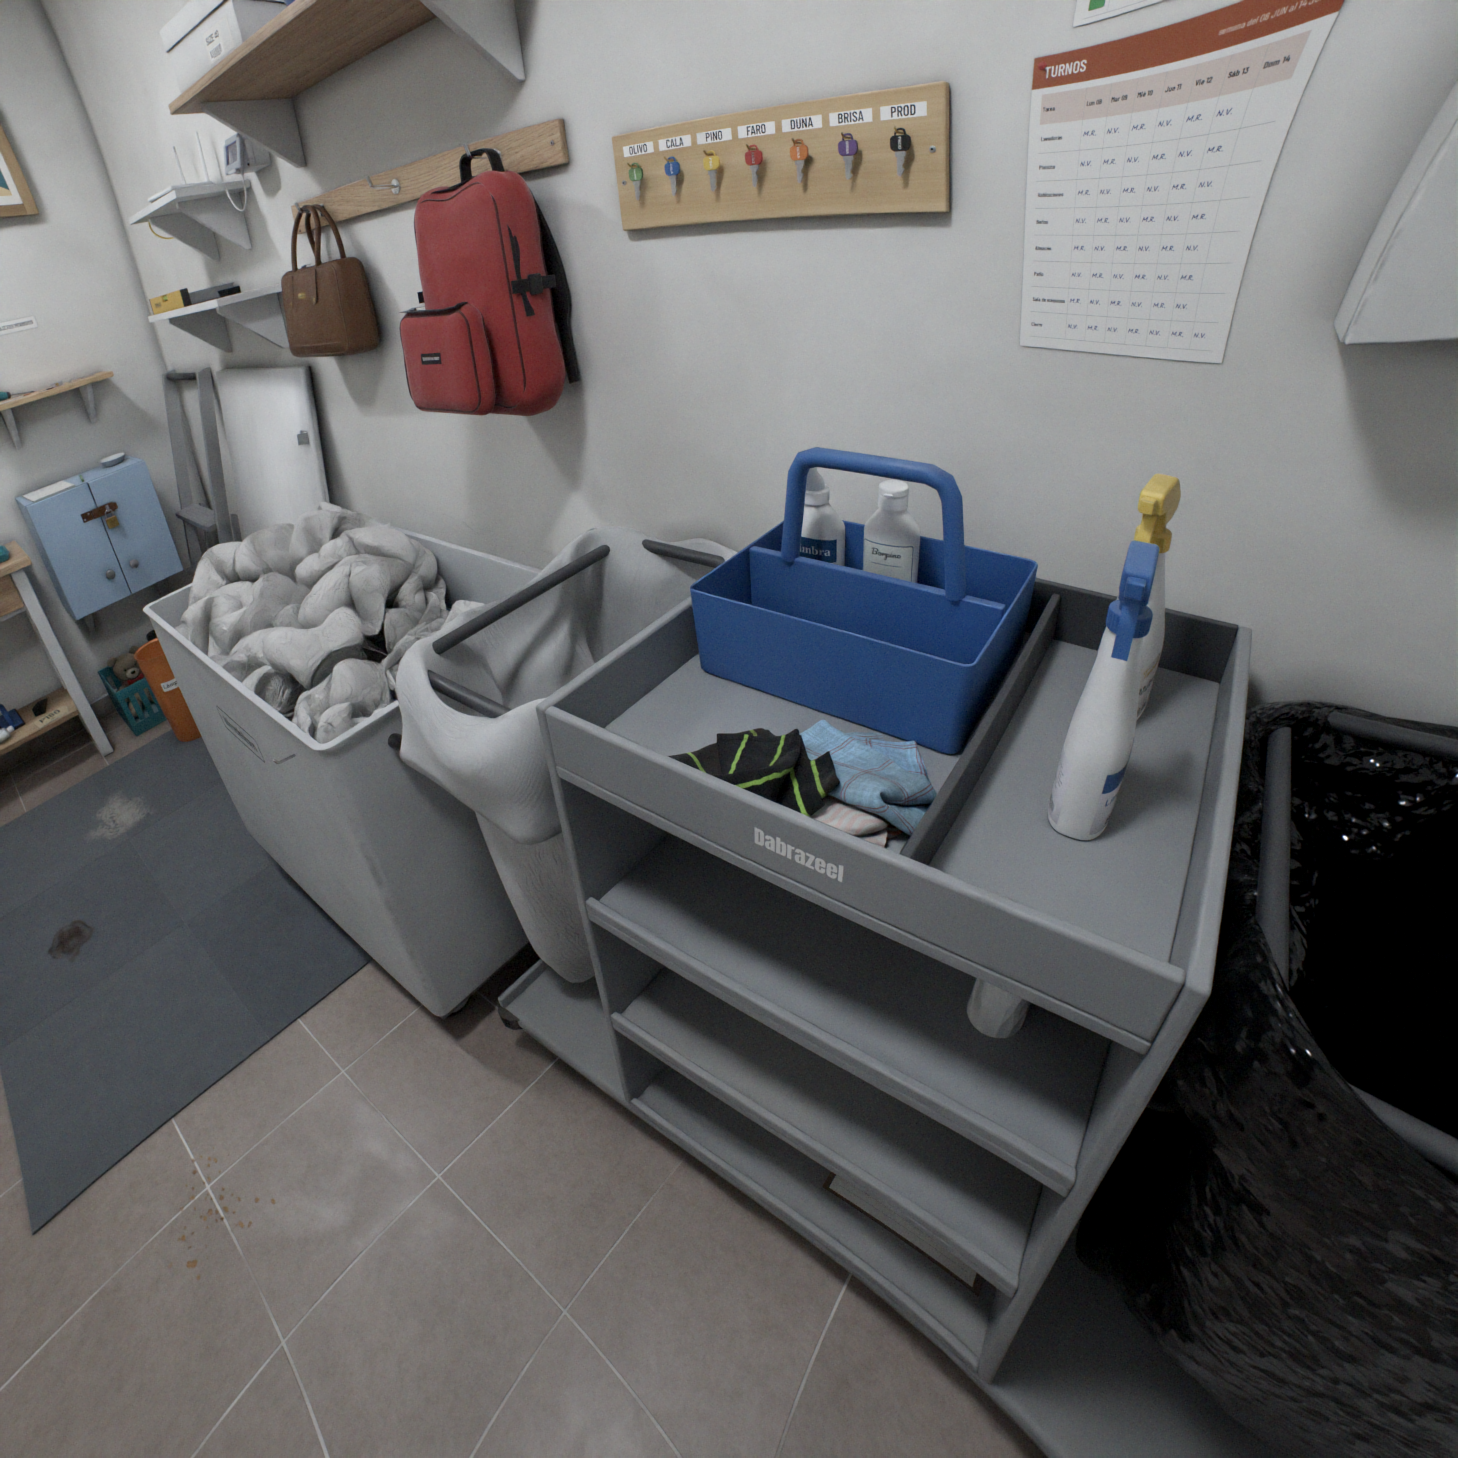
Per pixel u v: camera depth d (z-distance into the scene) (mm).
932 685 678
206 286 2104
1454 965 694
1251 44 550
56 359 2340
